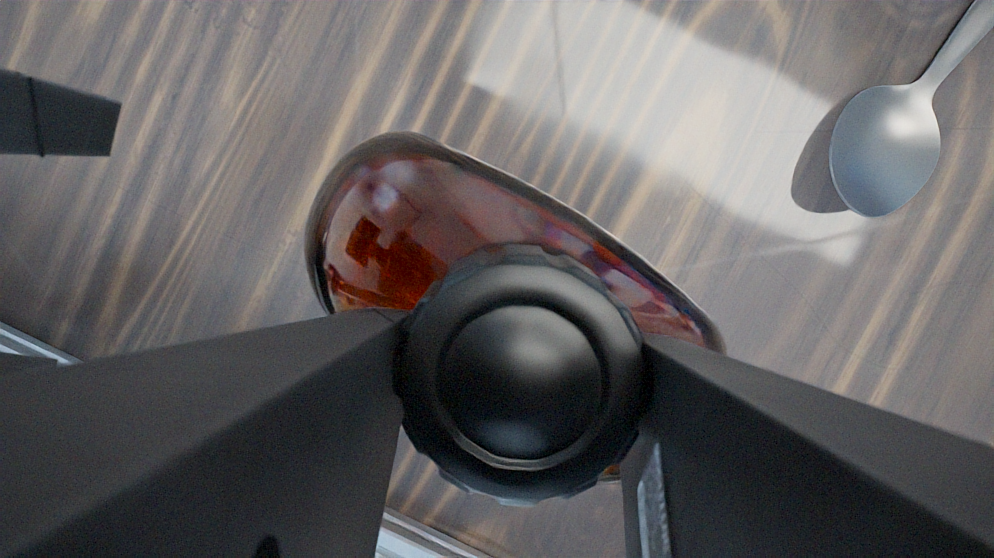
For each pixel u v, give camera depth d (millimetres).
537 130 297
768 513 51
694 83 294
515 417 88
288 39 296
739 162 296
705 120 295
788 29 291
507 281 88
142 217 304
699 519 67
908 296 298
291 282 304
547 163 298
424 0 294
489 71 295
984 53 290
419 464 309
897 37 290
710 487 64
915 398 302
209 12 296
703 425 68
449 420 90
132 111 300
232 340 65
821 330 300
